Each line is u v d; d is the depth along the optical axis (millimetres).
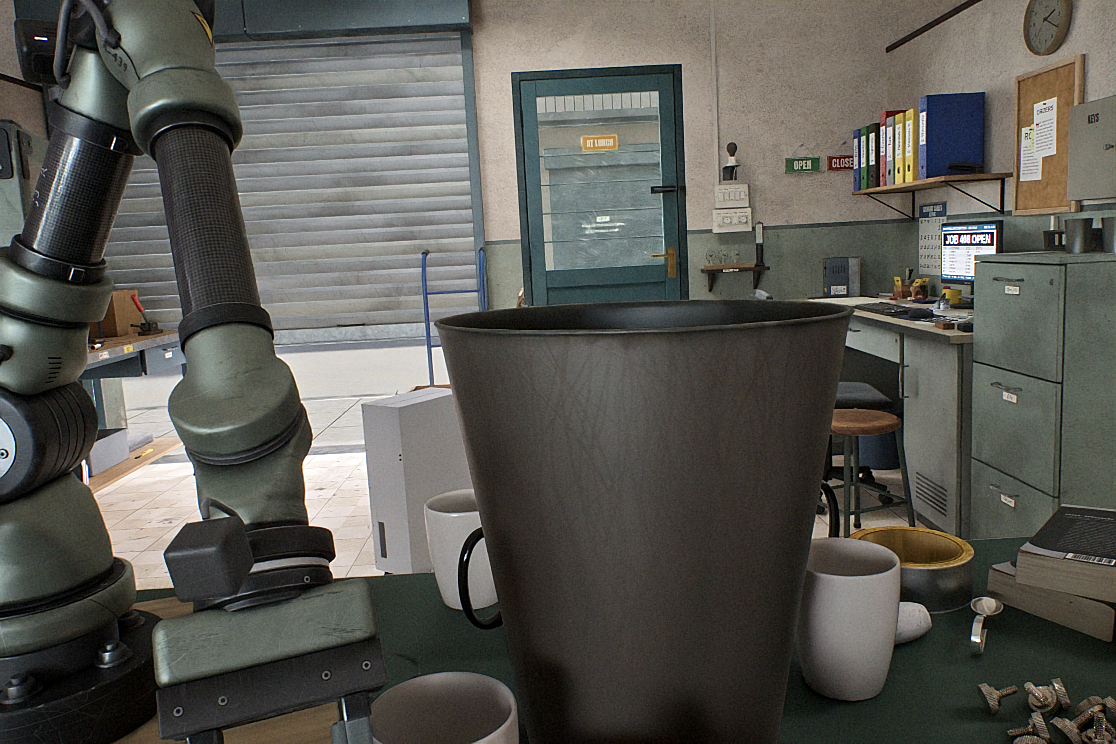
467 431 534
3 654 567
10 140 758
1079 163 2974
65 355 590
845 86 4752
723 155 4788
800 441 476
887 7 4698
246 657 374
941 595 756
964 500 2887
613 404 458
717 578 475
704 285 4887
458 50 4588
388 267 4735
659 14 4675
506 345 481
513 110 4731
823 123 4777
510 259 4840
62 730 569
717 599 478
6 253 576
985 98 3732
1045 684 634
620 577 478
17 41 946
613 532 474
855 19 4703
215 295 444
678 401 451
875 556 658
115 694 594
